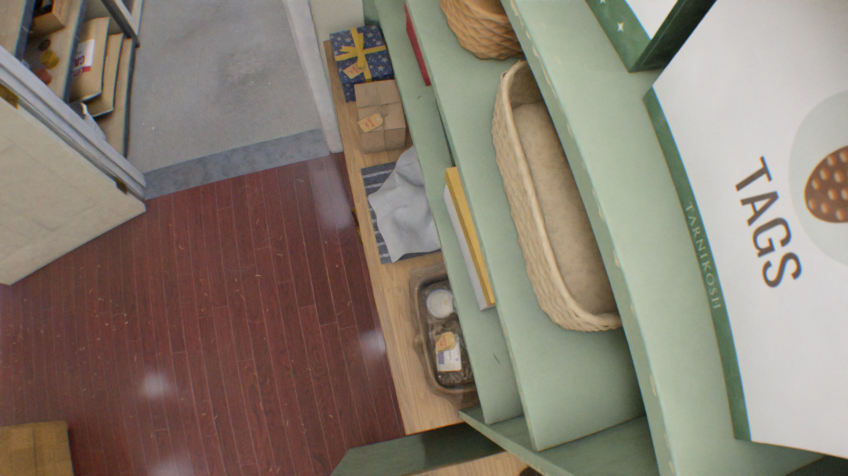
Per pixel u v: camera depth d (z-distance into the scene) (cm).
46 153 140.7
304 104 232.0
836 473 17.5
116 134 215.0
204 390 189.7
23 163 138.8
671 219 23.0
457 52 59.2
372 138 123.5
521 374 47.5
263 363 194.3
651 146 24.2
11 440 142.3
